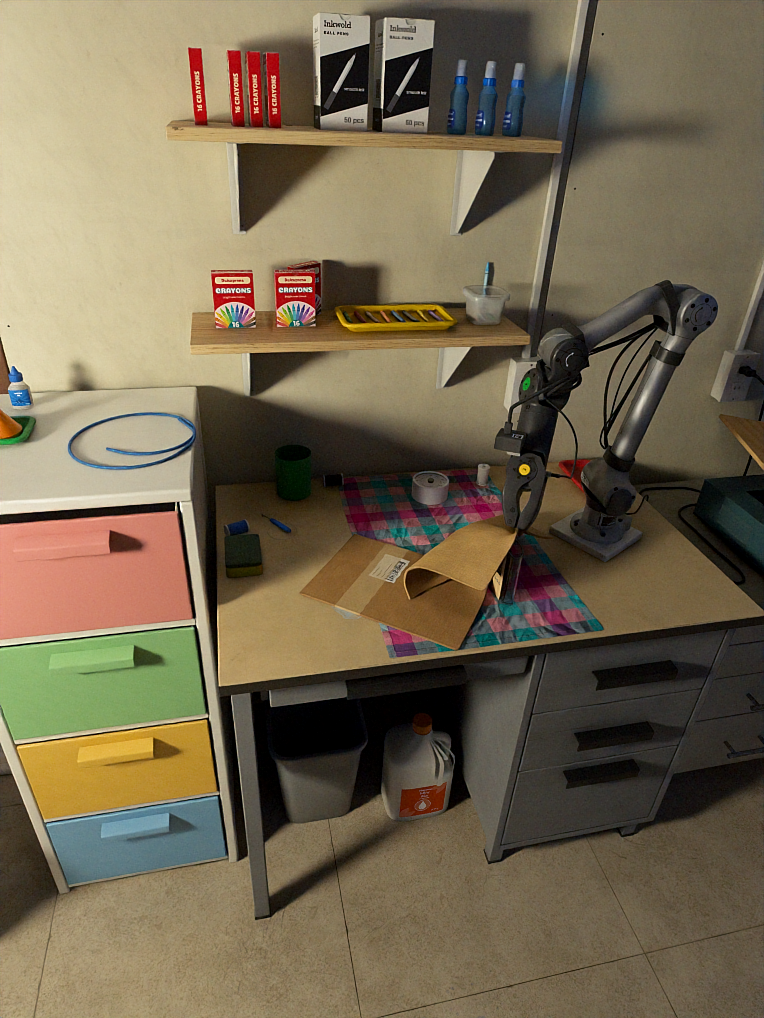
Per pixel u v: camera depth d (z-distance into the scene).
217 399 1.383
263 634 1.073
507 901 1.453
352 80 1.019
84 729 1.185
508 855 1.542
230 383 1.371
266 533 1.320
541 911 1.438
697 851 1.570
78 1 1.007
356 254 1.289
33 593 1.016
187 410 1.227
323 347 1.167
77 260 1.191
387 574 1.213
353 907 1.429
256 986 1.295
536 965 1.348
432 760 1.506
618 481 1.247
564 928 1.411
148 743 1.222
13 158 1.092
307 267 1.233
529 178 1.284
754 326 1.572
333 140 1.001
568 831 1.477
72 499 0.954
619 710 1.278
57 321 1.237
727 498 1.470
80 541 0.966
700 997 1.311
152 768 1.275
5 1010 1.245
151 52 1.058
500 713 1.331
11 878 1.451
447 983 1.313
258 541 1.243
